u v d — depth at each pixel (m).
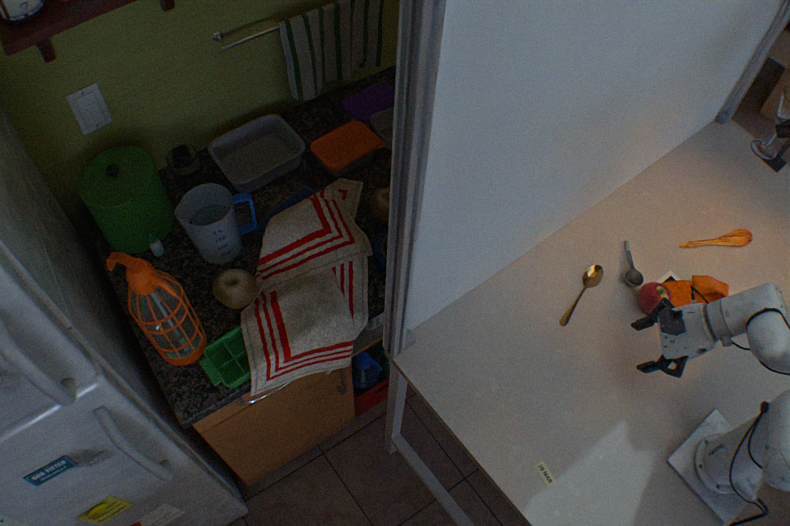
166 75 1.202
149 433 0.939
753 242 1.406
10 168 0.801
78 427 0.791
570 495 1.052
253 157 1.409
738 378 1.194
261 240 1.279
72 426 0.779
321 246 1.200
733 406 1.157
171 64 1.189
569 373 1.193
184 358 1.083
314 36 1.297
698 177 1.521
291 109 1.511
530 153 0.979
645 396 1.168
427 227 0.932
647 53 0.992
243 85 1.359
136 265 0.884
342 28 1.331
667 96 1.227
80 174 1.149
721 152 1.583
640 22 0.886
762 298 0.940
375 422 1.931
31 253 0.687
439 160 0.806
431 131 0.741
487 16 0.639
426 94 0.631
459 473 1.846
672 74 1.150
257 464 1.595
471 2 0.604
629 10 0.834
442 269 1.100
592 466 1.084
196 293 1.199
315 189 1.364
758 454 0.909
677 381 1.188
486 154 0.881
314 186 1.369
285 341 1.110
